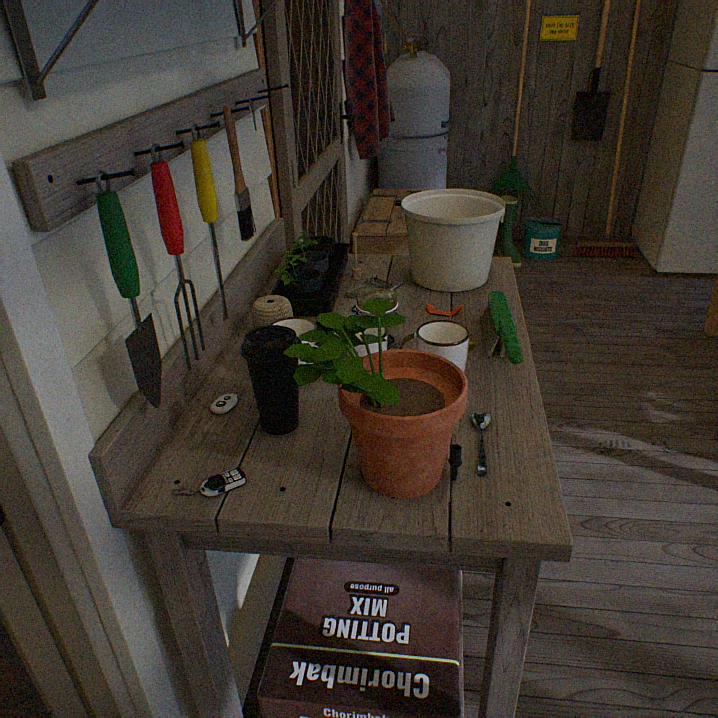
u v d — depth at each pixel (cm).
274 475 82.9
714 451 220.3
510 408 94.9
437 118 306.9
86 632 85.4
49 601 76.5
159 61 90.9
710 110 304.9
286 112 146.9
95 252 75.9
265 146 144.0
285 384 85.8
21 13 58.9
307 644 122.1
